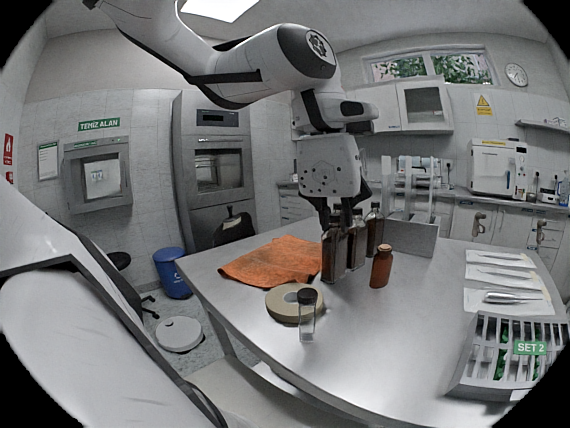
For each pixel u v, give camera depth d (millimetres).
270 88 219
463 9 536
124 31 97
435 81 1209
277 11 1214
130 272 1351
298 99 265
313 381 144
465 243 416
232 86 219
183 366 733
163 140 1494
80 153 864
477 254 340
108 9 50
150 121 1373
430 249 382
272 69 184
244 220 1167
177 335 925
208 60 203
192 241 1547
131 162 1320
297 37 156
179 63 178
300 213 2323
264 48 166
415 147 1786
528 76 534
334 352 187
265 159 2324
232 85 217
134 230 1389
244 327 241
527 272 186
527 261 220
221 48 221
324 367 164
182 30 150
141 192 1417
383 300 277
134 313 77
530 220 645
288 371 166
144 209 1448
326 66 194
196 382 234
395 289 301
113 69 972
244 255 457
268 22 1401
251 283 359
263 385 249
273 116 2323
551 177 656
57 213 848
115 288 79
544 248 521
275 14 1264
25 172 554
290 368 166
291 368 166
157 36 126
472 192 1041
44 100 546
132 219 1373
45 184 741
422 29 1160
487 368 71
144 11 79
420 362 135
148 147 1408
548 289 102
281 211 2546
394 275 347
